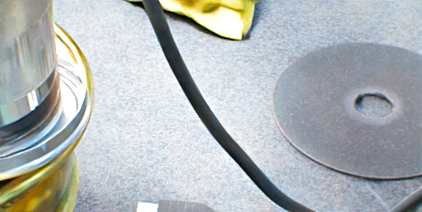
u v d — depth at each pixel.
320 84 0.661
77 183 0.511
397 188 0.604
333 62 0.676
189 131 0.631
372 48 0.687
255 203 0.592
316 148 0.621
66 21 0.701
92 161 0.611
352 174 0.608
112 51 0.681
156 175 0.605
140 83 0.660
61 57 0.484
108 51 0.681
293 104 0.647
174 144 0.623
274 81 0.665
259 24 0.705
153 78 0.664
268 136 0.630
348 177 0.609
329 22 0.709
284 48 0.688
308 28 0.703
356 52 0.684
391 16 0.715
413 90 0.660
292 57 0.682
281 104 0.647
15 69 0.423
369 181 0.607
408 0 0.728
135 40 0.689
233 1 0.691
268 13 0.713
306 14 0.714
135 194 0.594
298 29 0.702
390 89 0.660
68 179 0.494
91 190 0.596
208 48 0.686
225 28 0.691
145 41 0.689
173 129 0.632
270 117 0.642
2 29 0.409
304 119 0.638
